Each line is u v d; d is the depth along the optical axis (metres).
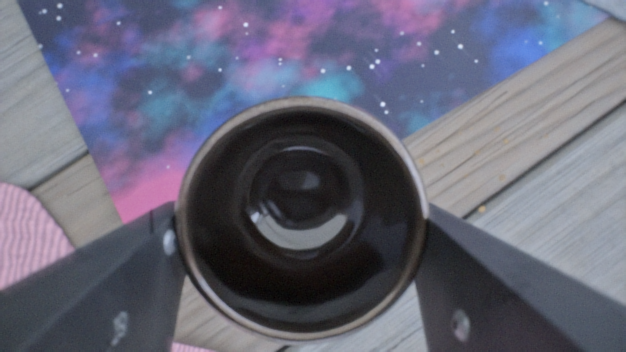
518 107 0.212
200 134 0.214
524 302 0.060
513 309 0.063
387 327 0.193
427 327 0.104
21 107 0.226
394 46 0.219
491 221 0.201
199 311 0.199
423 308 0.108
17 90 0.228
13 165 0.219
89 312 0.061
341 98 0.214
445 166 0.207
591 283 0.193
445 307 0.092
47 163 0.219
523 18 0.218
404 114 0.211
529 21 0.218
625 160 0.204
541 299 0.060
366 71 0.217
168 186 0.209
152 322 0.089
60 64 0.227
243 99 0.217
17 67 0.231
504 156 0.207
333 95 0.215
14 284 0.063
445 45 0.218
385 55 0.218
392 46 0.219
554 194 0.202
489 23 0.219
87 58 0.227
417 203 0.103
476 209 0.215
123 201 0.209
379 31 0.221
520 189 0.203
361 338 0.193
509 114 0.211
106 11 0.232
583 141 0.207
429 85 0.213
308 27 0.224
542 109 0.211
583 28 0.216
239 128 0.100
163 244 0.096
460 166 0.207
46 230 0.206
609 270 0.193
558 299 0.060
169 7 0.231
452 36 0.218
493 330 0.070
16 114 0.225
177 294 0.107
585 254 0.195
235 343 0.195
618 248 0.195
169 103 0.219
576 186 0.202
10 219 0.208
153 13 0.230
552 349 0.054
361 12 0.224
